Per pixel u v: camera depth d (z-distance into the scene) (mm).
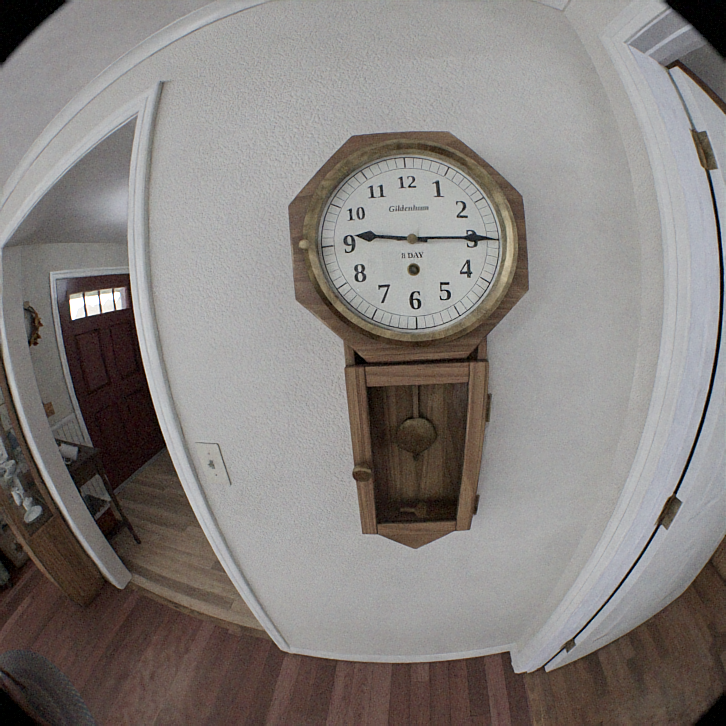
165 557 1444
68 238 1375
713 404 292
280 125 390
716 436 290
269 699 682
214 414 574
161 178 428
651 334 395
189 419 587
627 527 418
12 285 614
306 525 644
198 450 604
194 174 425
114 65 258
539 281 437
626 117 260
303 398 542
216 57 324
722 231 199
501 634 792
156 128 386
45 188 413
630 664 455
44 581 812
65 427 1551
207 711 538
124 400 2306
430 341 373
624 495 446
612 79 224
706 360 280
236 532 686
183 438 603
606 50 167
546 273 431
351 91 360
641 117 214
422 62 324
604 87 263
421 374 409
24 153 308
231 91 362
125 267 2227
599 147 330
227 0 215
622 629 584
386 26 292
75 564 902
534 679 643
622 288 414
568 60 258
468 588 684
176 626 968
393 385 418
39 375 1308
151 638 838
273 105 375
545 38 243
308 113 380
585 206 380
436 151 298
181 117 380
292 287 482
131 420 2384
